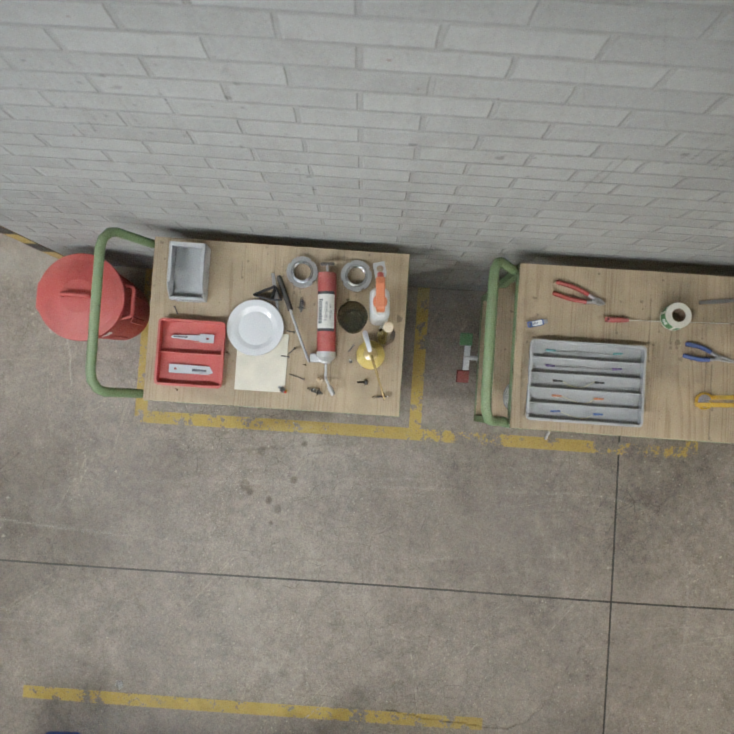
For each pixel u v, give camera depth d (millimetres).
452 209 1794
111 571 2980
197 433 3000
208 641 2971
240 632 2973
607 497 2995
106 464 2995
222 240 2351
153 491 2992
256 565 2982
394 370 2170
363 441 3000
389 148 1394
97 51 1066
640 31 912
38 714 2960
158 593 2977
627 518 2992
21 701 2961
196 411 3003
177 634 2972
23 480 2992
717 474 2999
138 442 2998
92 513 2988
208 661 2969
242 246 2182
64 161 1618
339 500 2992
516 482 2996
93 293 2003
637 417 2142
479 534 2988
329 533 2987
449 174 1526
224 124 1328
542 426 2145
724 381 2151
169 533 2986
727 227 1799
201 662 2968
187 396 2166
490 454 3000
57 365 3009
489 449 3000
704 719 2965
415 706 2964
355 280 2179
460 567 2984
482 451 3000
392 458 2998
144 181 1735
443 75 1072
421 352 3013
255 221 2058
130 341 3013
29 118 1361
